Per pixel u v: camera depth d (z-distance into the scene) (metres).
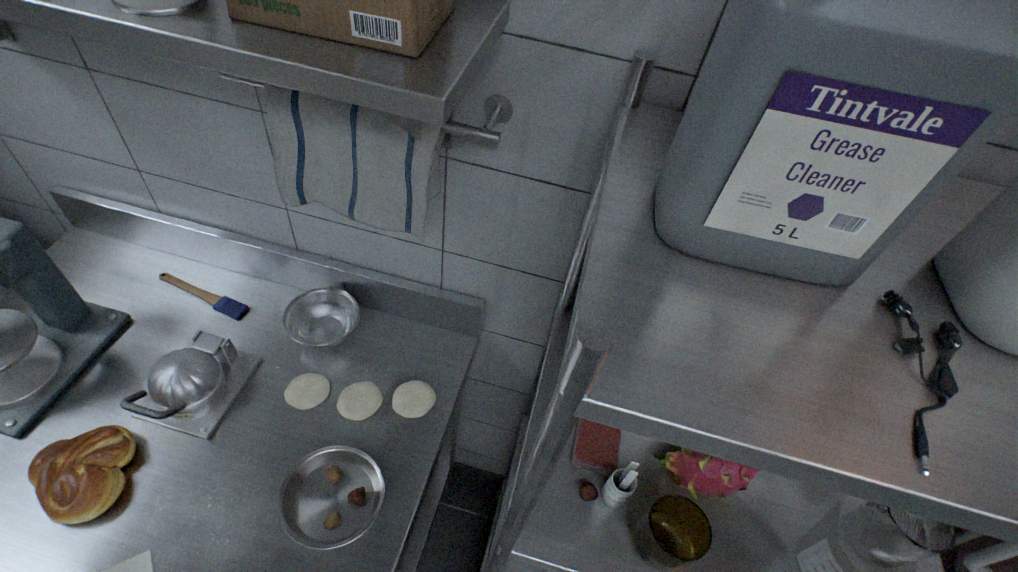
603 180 0.543
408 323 1.087
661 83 0.638
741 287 0.460
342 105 0.678
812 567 0.671
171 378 0.856
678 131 0.483
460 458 1.608
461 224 0.894
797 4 0.323
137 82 0.845
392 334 1.066
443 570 1.528
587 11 0.600
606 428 0.766
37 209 1.190
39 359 0.920
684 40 0.596
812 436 0.373
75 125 0.956
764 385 0.396
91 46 0.816
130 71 0.832
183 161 0.954
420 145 0.687
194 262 1.131
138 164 0.991
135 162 0.989
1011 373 0.430
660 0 0.573
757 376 0.401
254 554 0.789
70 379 0.924
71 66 0.856
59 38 0.820
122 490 0.816
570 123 0.707
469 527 1.610
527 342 1.090
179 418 0.890
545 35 0.631
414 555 1.334
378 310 1.097
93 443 0.825
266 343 1.022
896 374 0.417
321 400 0.954
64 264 1.092
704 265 0.473
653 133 0.605
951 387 0.401
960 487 0.360
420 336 1.070
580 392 0.365
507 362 1.163
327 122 0.705
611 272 0.455
